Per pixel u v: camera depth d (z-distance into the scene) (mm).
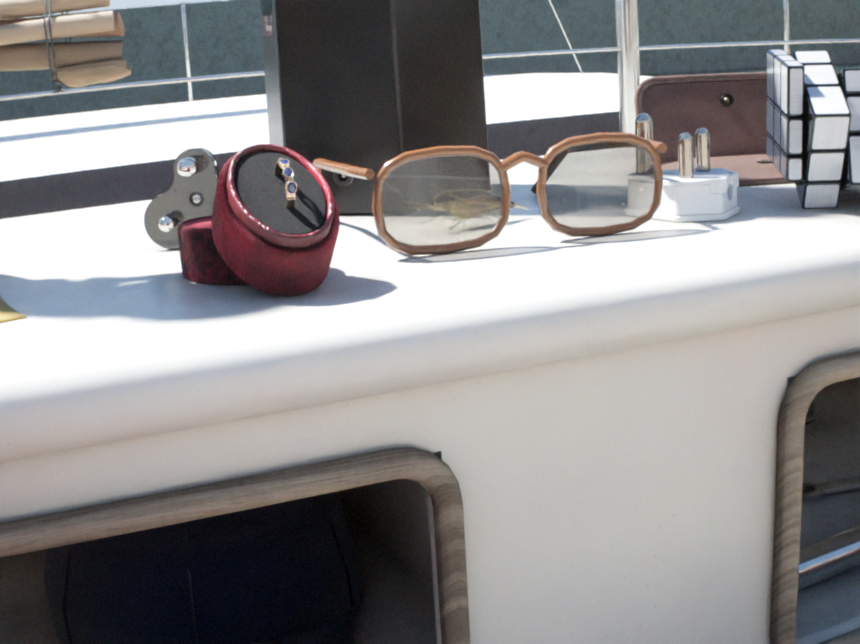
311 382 405
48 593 640
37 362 383
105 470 394
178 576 590
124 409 381
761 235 523
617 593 491
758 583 522
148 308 451
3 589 710
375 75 621
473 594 463
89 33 505
